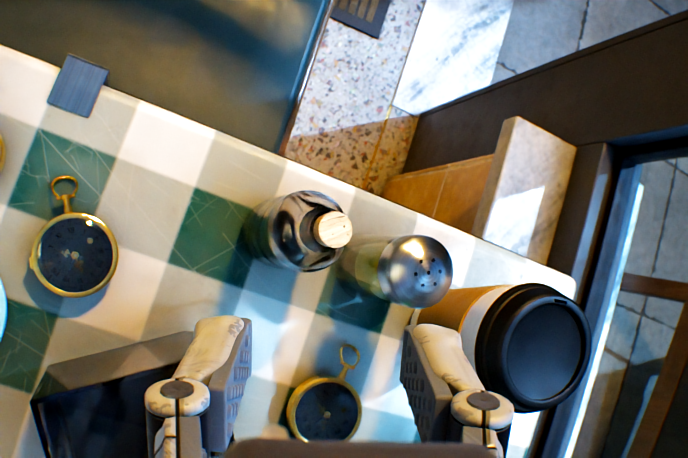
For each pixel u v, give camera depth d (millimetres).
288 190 356
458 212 903
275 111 659
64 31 583
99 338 318
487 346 284
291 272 356
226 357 126
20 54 308
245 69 648
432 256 300
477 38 1290
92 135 319
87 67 317
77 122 316
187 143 336
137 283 325
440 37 1258
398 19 1227
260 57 654
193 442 96
